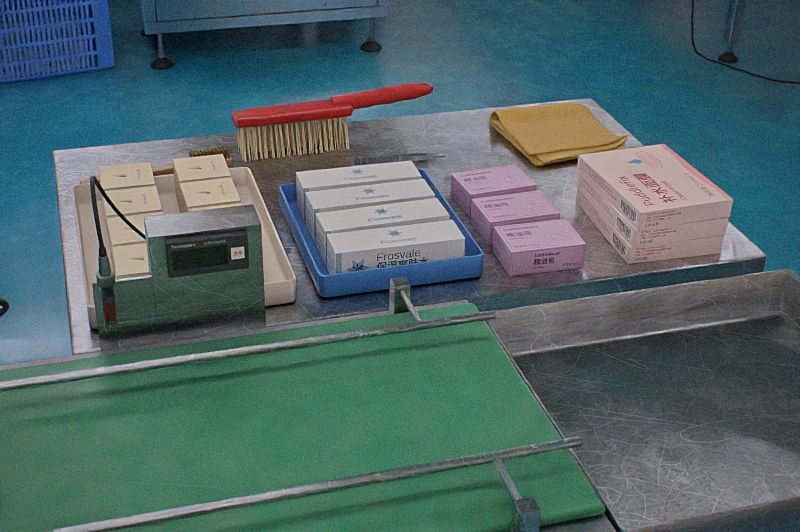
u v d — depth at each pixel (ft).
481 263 4.328
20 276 9.206
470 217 4.767
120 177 4.602
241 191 4.902
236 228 3.421
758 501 3.316
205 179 4.618
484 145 5.373
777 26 14.782
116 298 3.423
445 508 2.889
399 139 5.410
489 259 4.477
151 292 3.446
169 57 13.396
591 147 5.300
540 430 3.161
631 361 3.896
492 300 4.277
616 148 5.322
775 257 9.718
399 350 3.473
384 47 13.827
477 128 5.536
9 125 11.679
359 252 4.195
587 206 4.785
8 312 8.759
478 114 5.681
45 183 10.600
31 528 2.799
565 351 3.938
